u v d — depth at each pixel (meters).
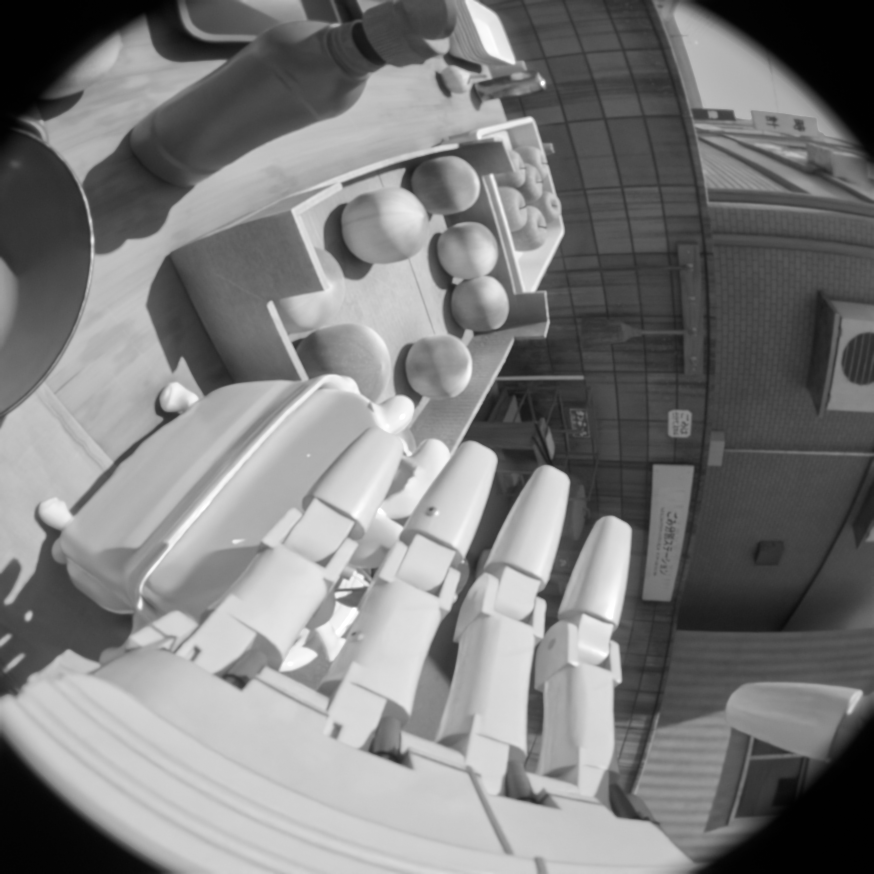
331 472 0.092
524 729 0.063
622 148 1.856
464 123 0.688
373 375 0.359
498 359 0.625
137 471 0.212
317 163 0.391
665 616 4.059
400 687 0.061
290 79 0.171
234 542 0.156
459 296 0.605
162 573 0.152
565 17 1.413
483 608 0.086
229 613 0.058
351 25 0.151
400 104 0.508
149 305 0.264
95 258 0.221
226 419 0.227
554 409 3.194
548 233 1.004
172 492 0.186
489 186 0.612
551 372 3.004
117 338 0.245
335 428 0.200
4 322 0.167
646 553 3.845
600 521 0.113
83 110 0.176
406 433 0.418
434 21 0.123
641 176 1.922
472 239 0.551
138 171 0.232
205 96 0.184
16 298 0.170
